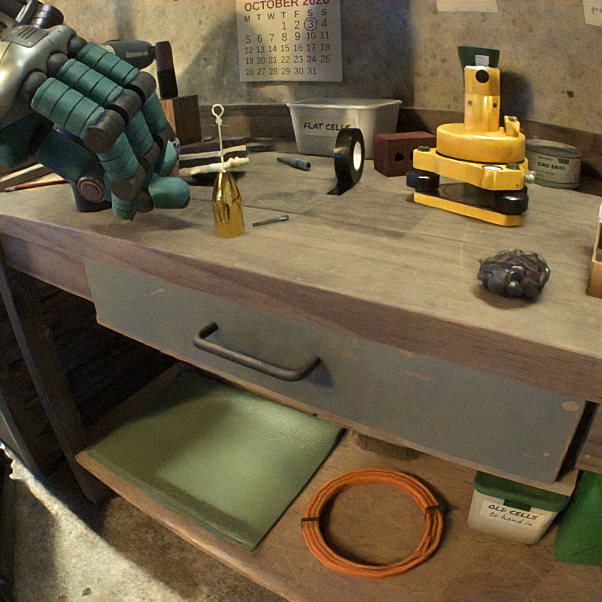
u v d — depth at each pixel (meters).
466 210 0.469
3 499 0.957
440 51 0.707
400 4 0.702
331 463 0.979
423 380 0.368
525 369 0.284
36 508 1.075
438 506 0.812
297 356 0.436
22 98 0.335
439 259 0.381
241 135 0.983
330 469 0.964
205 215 0.515
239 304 0.450
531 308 0.304
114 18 1.060
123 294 0.561
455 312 0.306
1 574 0.769
